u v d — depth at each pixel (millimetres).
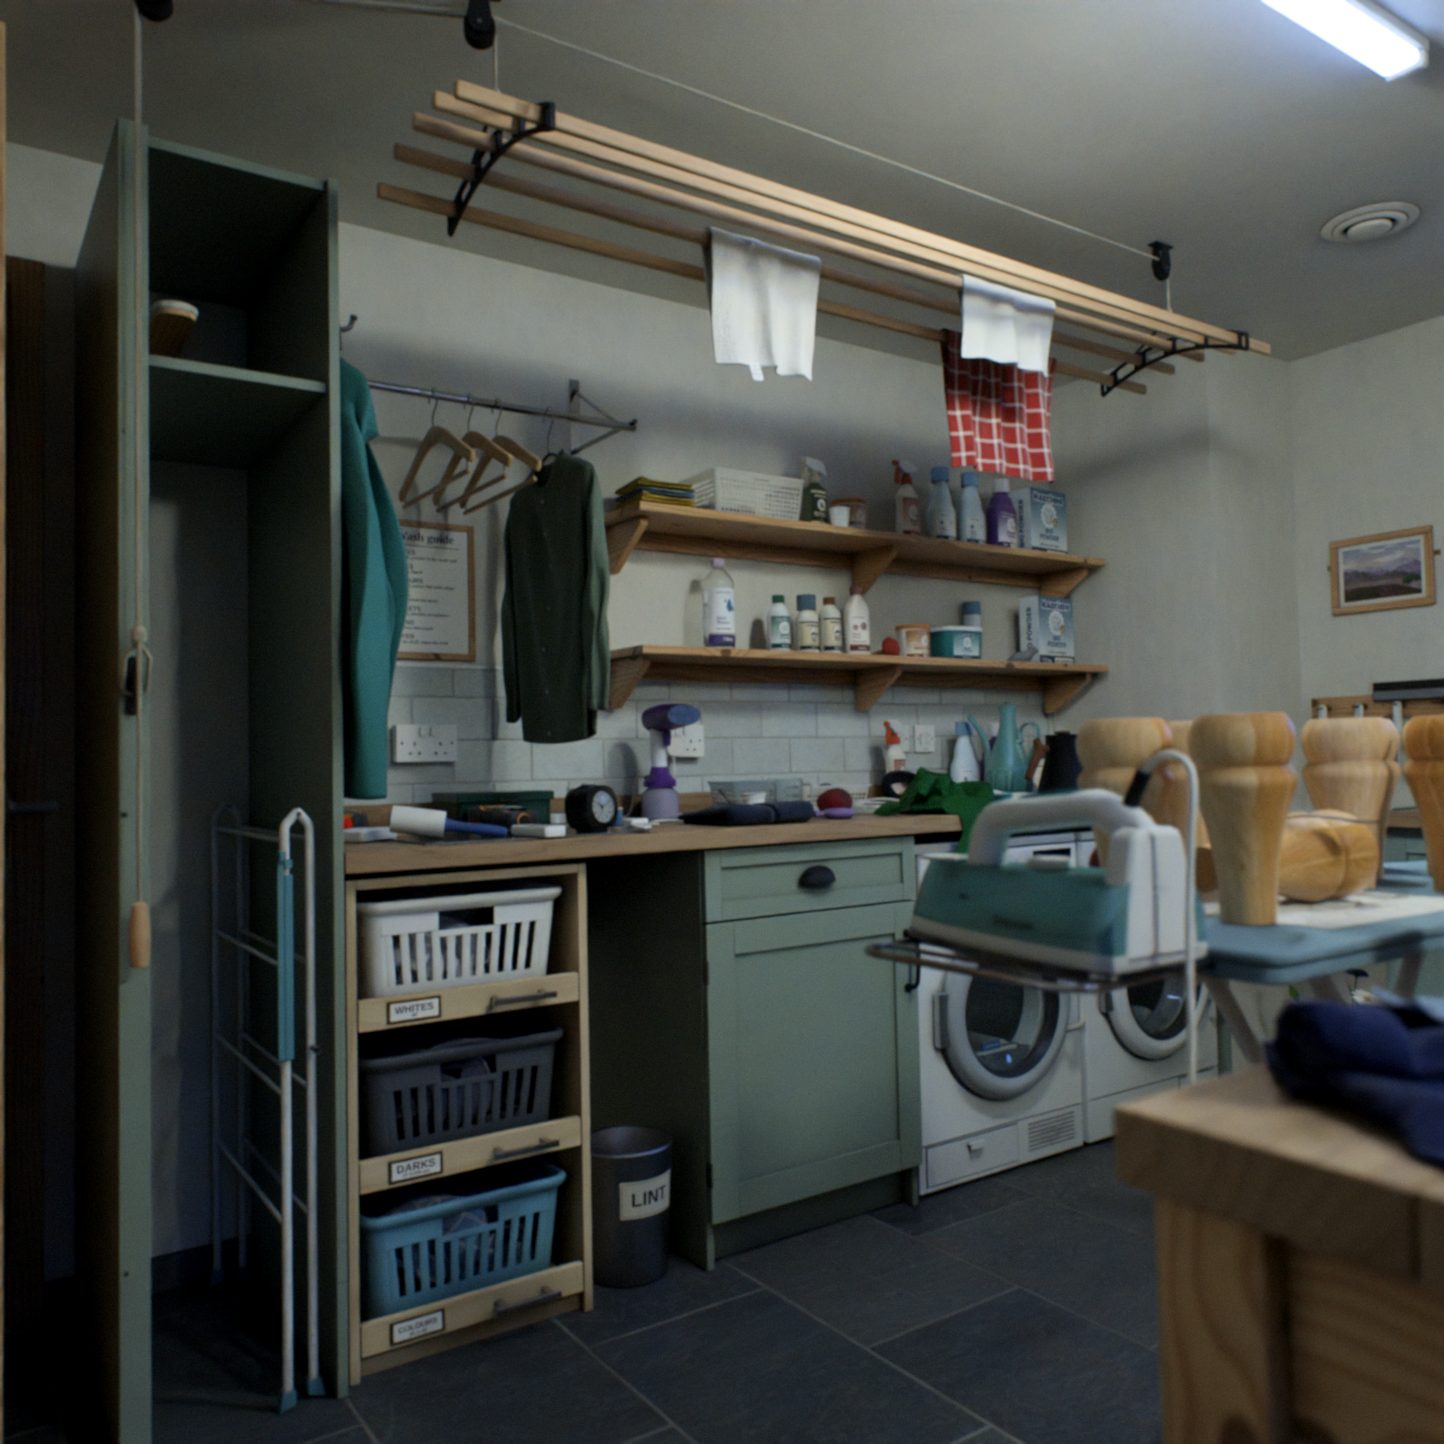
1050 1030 3025
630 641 3091
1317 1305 548
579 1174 2285
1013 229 2813
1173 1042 3292
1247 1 1974
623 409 3109
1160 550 3692
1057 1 1964
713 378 3278
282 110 2241
